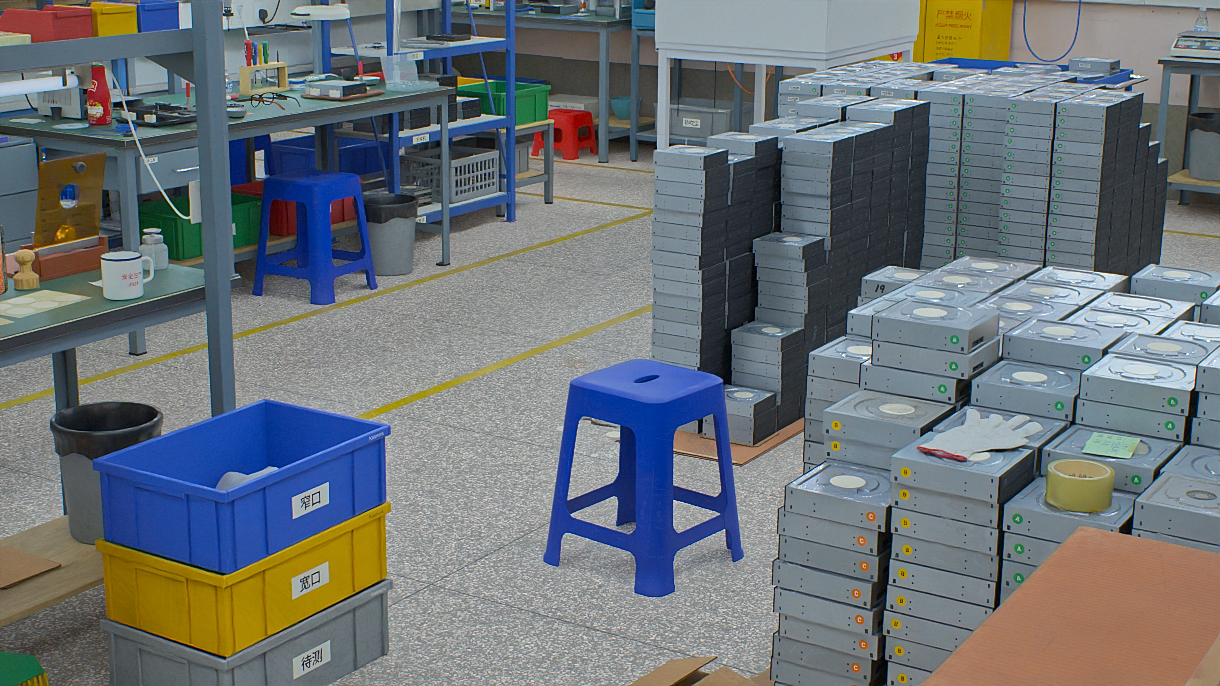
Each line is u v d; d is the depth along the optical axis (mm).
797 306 5400
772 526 4614
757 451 5180
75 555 3900
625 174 9797
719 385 4273
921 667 2723
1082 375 2789
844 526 2737
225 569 3390
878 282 3785
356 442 3652
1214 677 1556
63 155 6194
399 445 5226
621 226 8397
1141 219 6532
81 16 3554
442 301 6937
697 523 4630
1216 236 8288
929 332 2916
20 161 6076
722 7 7446
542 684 3716
